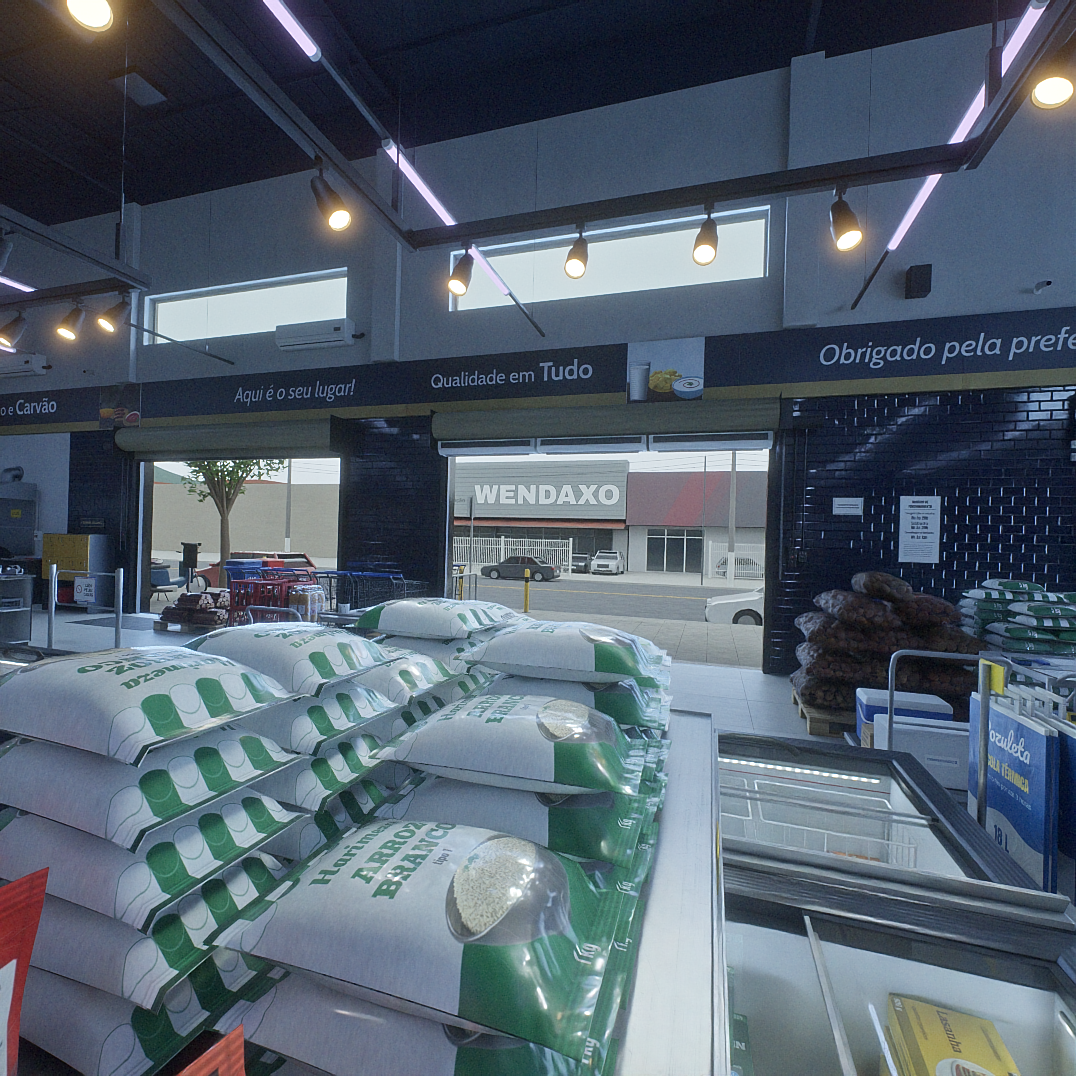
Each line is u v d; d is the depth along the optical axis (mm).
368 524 8161
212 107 8445
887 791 1744
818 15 5881
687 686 5730
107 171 9903
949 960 946
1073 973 869
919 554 6012
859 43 6246
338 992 313
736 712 4879
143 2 6775
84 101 8400
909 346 6025
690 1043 394
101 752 343
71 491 10105
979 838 1267
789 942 1022
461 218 7748
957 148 1705
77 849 369
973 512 5870
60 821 358
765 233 6689
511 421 7060
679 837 672
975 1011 934
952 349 5904
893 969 971
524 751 436
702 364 6676
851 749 1810
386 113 8138
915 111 6072
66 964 363
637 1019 413
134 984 347
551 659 589
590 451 6917
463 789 461
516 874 337
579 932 332
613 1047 379
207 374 9143
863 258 6214
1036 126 5738
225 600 8281
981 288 5871
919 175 1762
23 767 381
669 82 6888
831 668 4383
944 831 1345
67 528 10127
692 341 6714
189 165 9307
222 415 8968
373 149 8200
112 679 379
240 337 8938
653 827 675
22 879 263
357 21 6950
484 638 963
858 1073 986
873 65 6201
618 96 7083
